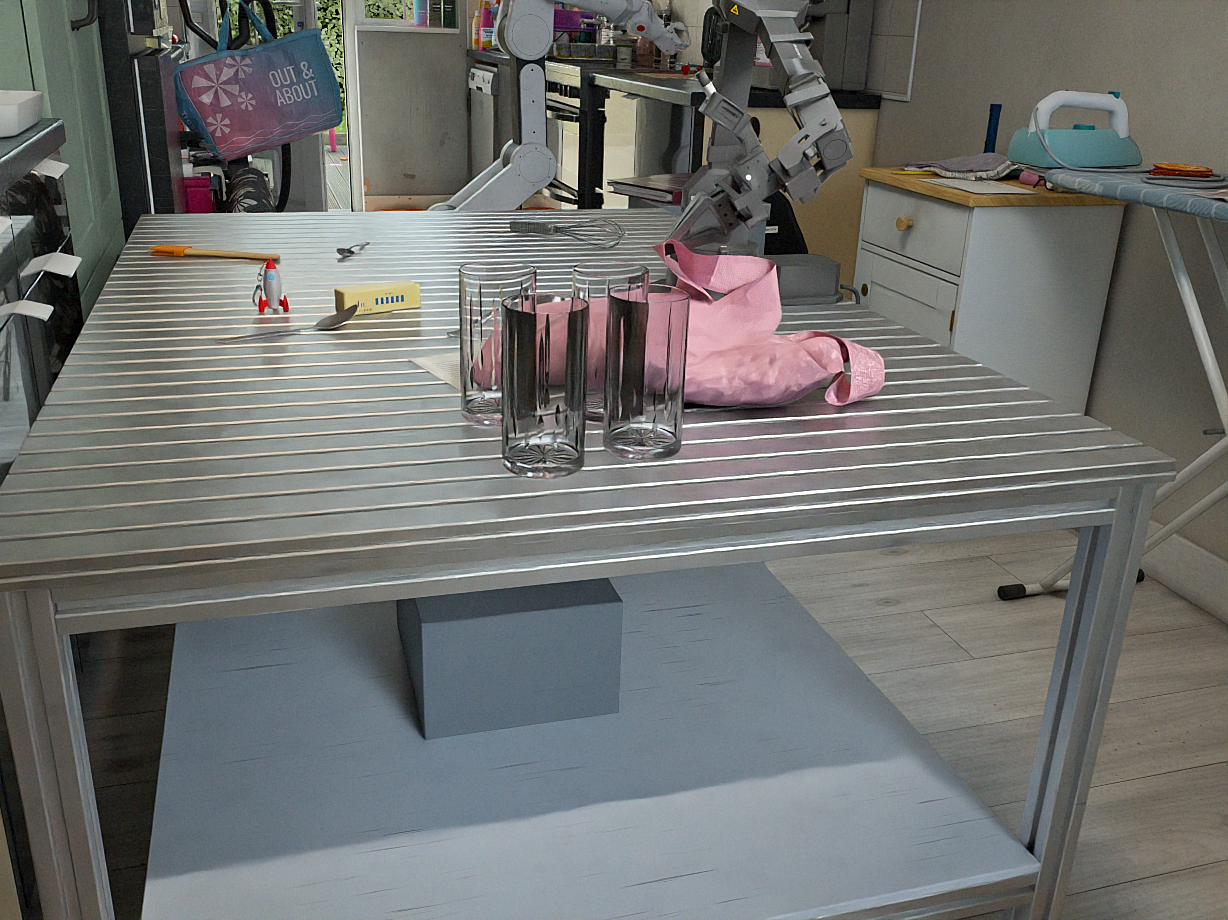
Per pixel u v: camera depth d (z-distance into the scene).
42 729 0.884
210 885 1.191
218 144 3.790
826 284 1.672
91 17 2.181
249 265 1.779
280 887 1.191
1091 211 2.439
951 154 3.083
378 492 0.957
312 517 0.906
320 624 1.703
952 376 1.339
